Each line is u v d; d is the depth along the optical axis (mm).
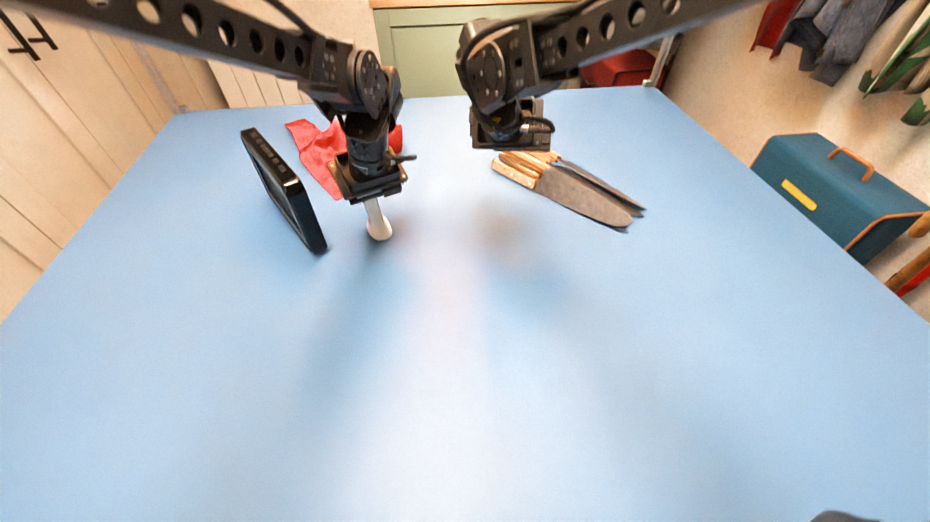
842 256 687
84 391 503
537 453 455
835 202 924
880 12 894
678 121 1036
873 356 548
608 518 411
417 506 417
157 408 488
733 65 1419
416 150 922
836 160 992
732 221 751
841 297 622
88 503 416
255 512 412
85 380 513
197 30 259
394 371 526
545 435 470
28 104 821
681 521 410
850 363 540
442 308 600
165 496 422
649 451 458
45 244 814
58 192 866
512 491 428
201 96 1518
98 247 687
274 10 1529
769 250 696
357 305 603
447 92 1620
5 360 533
